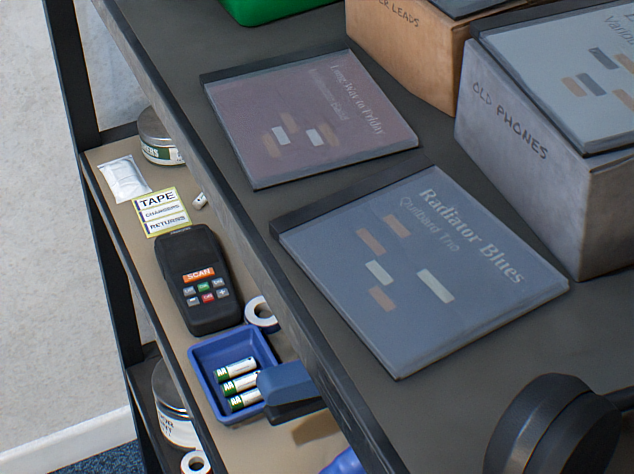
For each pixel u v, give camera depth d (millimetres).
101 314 1983
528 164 629
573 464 448
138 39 893
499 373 556
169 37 890
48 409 2049
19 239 1825
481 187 687
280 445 1095
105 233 1668
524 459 448
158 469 1996
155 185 1488
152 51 873
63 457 2109
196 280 1281
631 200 586
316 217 663
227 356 1201
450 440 523
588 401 458
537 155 615
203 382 1151
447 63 722
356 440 553
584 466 460
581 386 471
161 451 1673
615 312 584
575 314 586
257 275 669
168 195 1464
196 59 856
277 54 851
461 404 541
